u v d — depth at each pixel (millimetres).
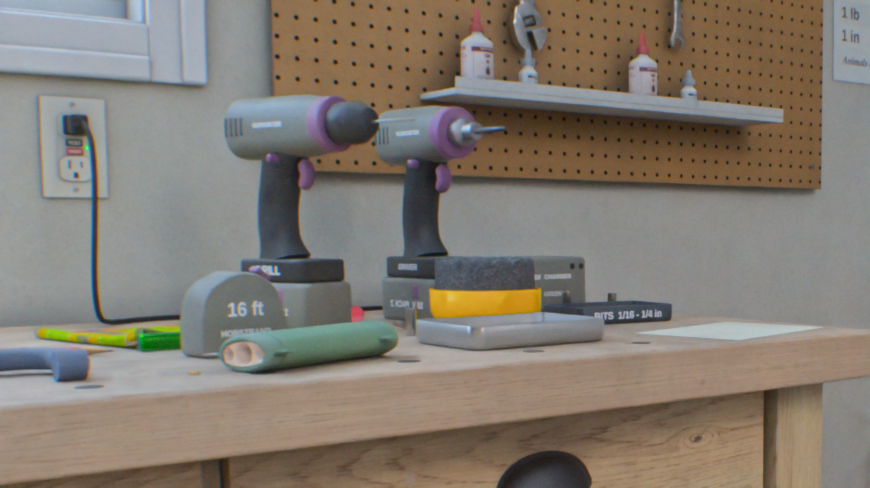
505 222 1662
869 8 2141
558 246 1727
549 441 1016
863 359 1204
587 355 969
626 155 1767
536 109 1651
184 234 1364
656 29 1784
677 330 1200
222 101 1380
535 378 933
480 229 1635
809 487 1233
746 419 1176
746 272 1991
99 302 1210
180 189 1356
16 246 1244
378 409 843
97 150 1286
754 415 1183
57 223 1270
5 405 680
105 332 1115
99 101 1283
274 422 792
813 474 1235
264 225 1213
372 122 1146
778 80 1969
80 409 707
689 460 1129
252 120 1189
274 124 1174
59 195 1264
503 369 912
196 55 1337
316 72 1431
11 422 681
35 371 841
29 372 835
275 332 852
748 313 2003
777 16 1954
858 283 2190
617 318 1284
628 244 1815
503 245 1663
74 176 1270
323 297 1190
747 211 1980
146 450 736
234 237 1405
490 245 1648
